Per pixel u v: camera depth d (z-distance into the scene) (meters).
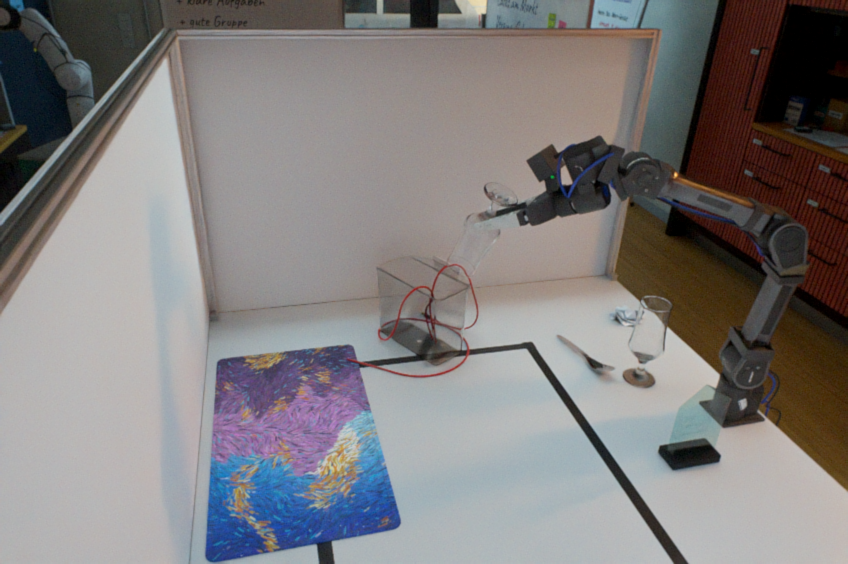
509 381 1.370
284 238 1.536
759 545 1.008
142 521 0.689
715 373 1.418
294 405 1.276
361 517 1.032
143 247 0.833
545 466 1.149
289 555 0.967
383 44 1.379
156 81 1.074
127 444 0.656
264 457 1.146
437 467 1.139
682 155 4.271
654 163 1.034
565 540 1.006
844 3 2.869
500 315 1.614
